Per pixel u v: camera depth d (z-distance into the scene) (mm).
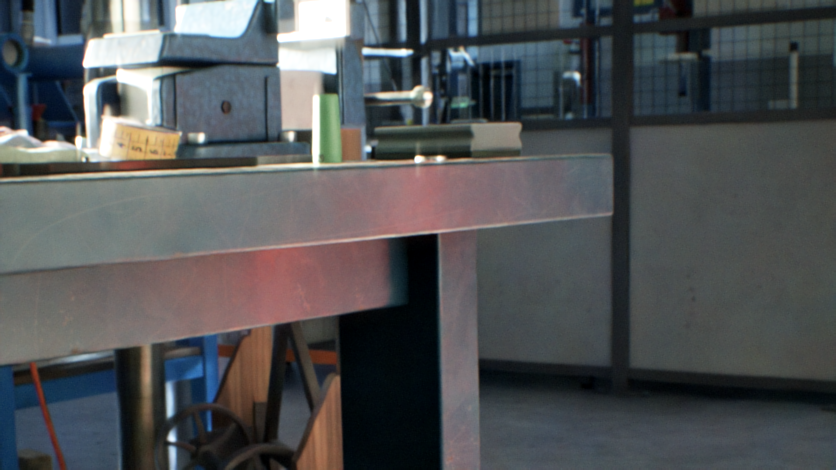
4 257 862
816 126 5494
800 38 7997
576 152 6059
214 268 1202
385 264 1366
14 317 1058
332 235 1076
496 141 1292
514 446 5098
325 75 1612
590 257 6086
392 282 1375
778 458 4782
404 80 9604
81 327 1104
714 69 8289
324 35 1591
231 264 1217
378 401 1433
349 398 1453
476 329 1426
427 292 1385
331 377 3256
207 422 4592
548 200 1283
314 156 1174
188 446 3911
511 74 8944
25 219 871
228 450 4002
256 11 1497
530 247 6238
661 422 5452
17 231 867
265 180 1020
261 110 1511
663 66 8456
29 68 4509
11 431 4034
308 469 3252
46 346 1081
